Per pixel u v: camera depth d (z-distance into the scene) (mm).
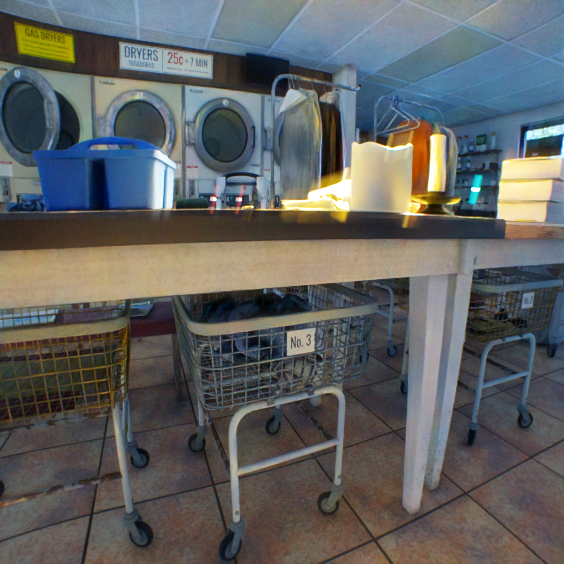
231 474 937
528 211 1337
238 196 3495
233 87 3272
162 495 1201
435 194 863
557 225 1064
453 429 1622
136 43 2862
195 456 1423
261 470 1361
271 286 736
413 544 1026
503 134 4772
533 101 4119
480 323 1512
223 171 3353
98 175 746
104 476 925
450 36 2732
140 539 973
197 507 1160
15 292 539
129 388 1950
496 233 848
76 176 682
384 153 742
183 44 2988
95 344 2567
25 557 946
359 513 1153
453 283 1116
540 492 1213
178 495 1207
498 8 2318
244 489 1257
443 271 941
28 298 549
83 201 696
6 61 2515
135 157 696
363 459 1432
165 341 2694
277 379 1036
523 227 981
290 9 2455
